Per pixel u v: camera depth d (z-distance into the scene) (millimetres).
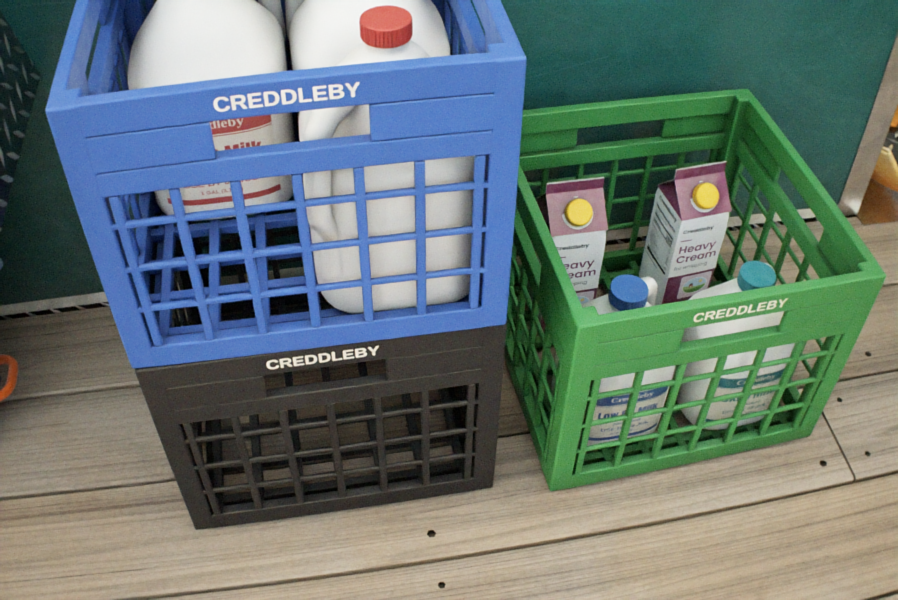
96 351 1174
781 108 1192
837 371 981
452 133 669
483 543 992
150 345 775
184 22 782
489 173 702
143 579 955
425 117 655
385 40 682
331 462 1063
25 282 1181
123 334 759
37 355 1168
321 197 696
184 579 957
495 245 756
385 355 835
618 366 883
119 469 1051
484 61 629
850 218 1358
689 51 1103
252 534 997
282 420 875
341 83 623
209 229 899
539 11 1031
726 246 1312
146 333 764
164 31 786
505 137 679
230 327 811
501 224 740
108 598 940
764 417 1023
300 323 795
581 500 1028
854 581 948
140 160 639
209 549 982
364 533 1000
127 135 622
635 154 1123
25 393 1125
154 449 1071
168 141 632
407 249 764
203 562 971
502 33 654
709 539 990
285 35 921
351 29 805
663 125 1108
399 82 630
